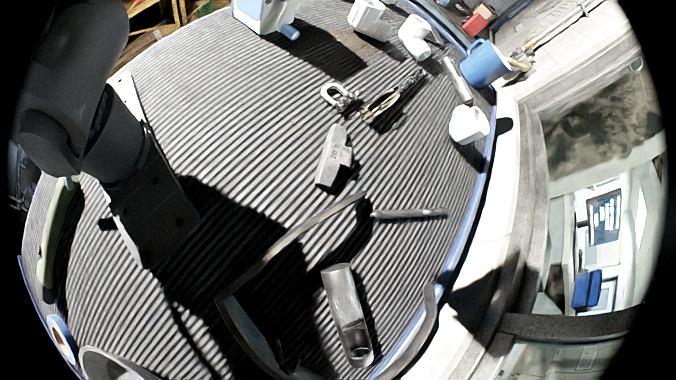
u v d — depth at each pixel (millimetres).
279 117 178
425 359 189
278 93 184
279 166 167
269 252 112
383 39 254
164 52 147
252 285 134
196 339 102
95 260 78
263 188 158
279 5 169
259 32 188
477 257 268
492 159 411
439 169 235
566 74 275
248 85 175
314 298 148
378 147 208
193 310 110
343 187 182
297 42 211
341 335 130
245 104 169
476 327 189
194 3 961
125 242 93
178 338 95
